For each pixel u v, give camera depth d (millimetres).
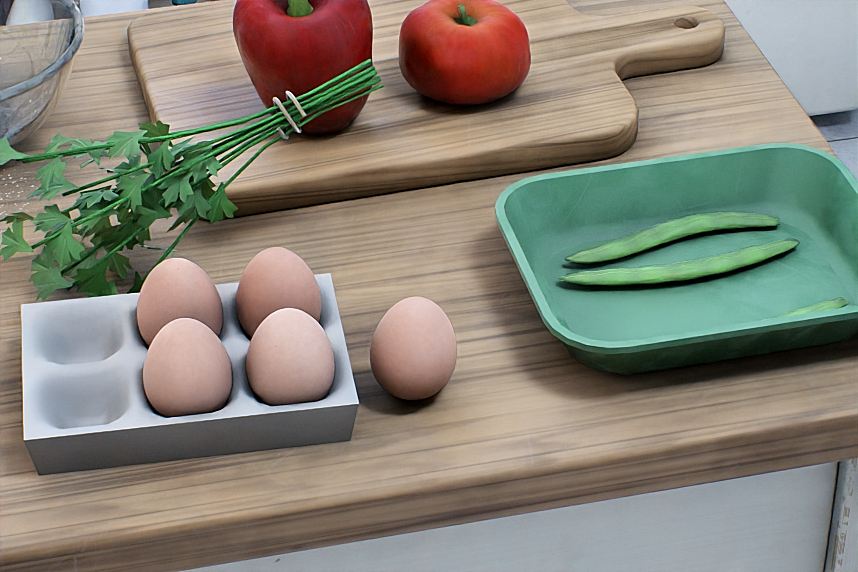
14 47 1376
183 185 1124
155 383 1033
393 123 1259
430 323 1051
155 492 1028
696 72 1345
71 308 1106
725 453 1066
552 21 1357
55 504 1021
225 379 1040
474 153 1235
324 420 1044
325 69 1204
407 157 1229
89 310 1107
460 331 1129
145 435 1030
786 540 1165
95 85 1337
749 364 1105
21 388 1093
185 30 1351
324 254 1187
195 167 1132
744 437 1063
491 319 1138
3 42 1381
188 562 1024
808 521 1161
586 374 1099
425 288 1161
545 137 1246
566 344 1087
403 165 1226
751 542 1160
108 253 1168
